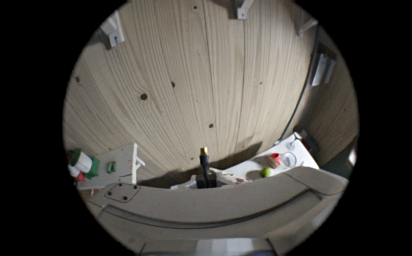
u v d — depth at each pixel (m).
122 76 0.237
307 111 0.941
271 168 0.548
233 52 0.315
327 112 0.829
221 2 0.173
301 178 0.057
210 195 0.066
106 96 0.245
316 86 0.663
